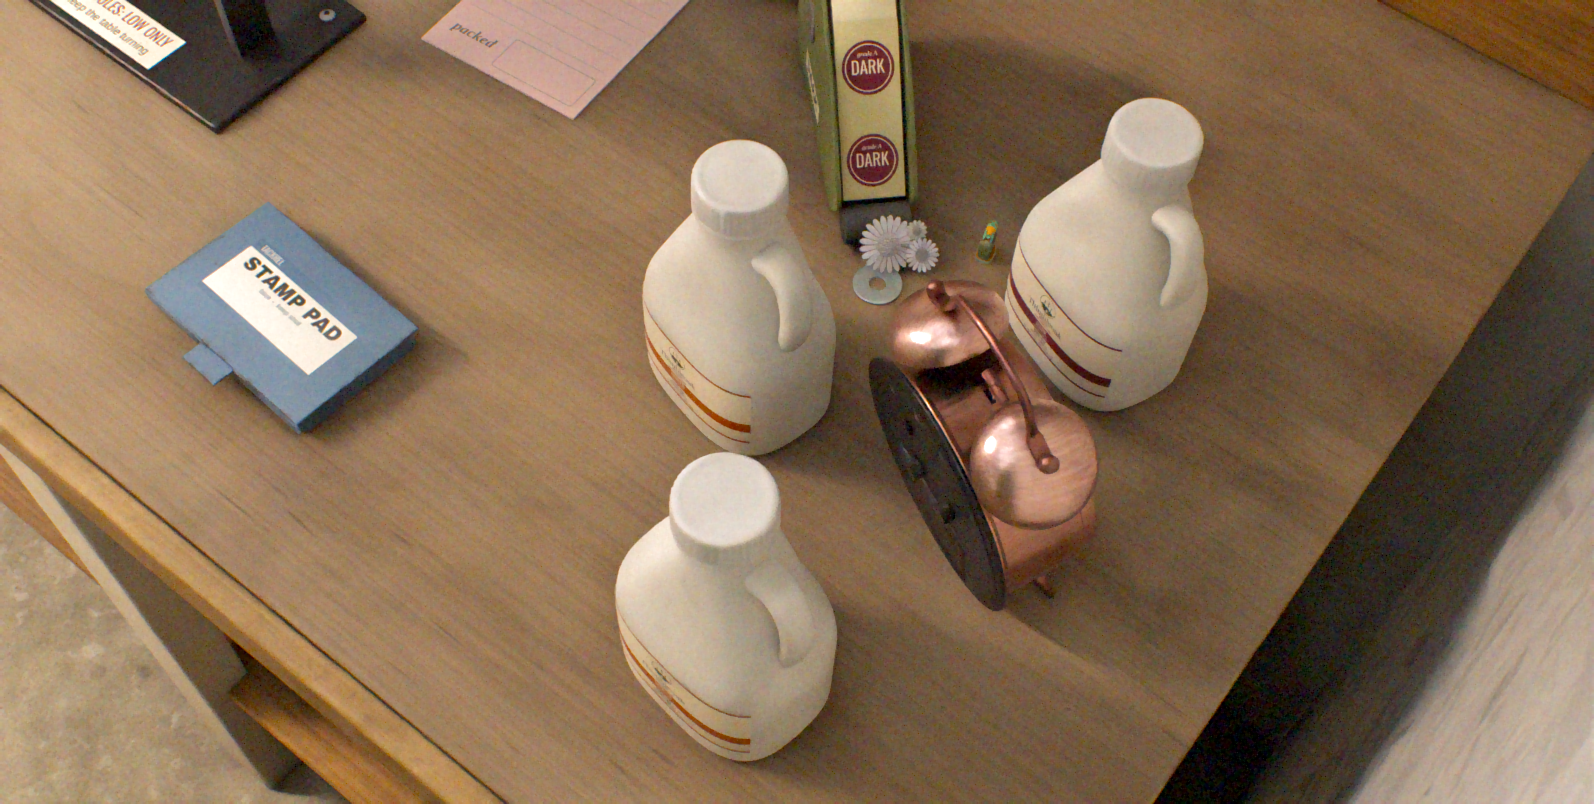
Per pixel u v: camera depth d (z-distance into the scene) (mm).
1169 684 710
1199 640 721
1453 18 914
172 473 746
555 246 823
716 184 653
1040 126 878
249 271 787
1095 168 708
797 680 634
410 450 757
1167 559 742
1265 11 931
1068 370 765
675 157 857
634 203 840
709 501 576
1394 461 1238
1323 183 865
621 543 736
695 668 626
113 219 821
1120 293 715
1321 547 748
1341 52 916
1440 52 919
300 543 730
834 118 796
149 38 879
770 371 704
